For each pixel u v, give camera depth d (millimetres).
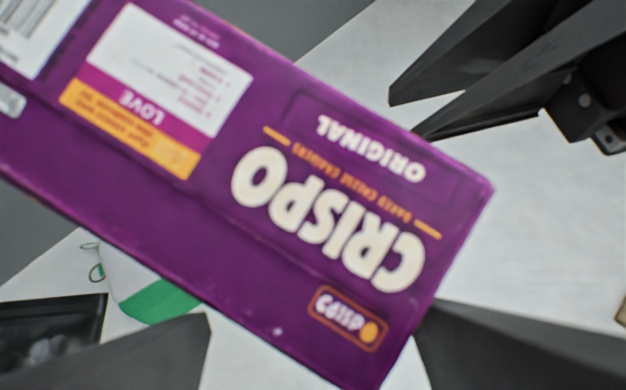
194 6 84
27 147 81
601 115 144
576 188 559
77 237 552
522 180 569
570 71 152
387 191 79
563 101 161
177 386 77
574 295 484
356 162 79
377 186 79
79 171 81
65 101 80
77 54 81
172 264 80
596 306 476
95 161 80
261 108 80
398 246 78
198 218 79
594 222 531
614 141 151
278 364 458
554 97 166
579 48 123
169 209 80
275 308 78
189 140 79
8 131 82
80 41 81
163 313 450
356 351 77
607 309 474
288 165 79
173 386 74
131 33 81
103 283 516
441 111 157
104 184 80
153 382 65
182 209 79
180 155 79
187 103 80
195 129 79
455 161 81
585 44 122
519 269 503
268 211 78
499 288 492
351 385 78
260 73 81
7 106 81
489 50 167
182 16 82
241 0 520
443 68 170
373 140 80
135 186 80
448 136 175
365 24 759
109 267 487
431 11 770
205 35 82
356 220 78
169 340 74
